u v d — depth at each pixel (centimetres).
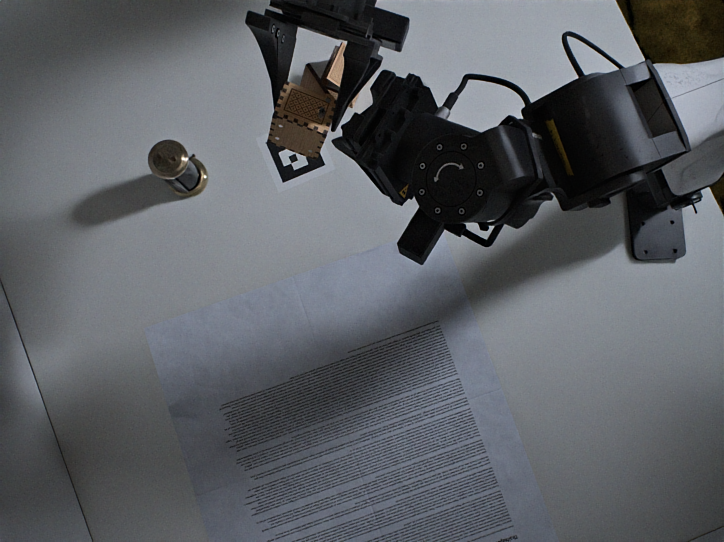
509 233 96.9
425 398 94.3
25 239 98.4
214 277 97.1
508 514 92.1
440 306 95.8
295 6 54.2
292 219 97.9
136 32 101.9
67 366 96.0
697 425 93.0
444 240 96.9
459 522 92.1
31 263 97.9
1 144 100.3
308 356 95.3
